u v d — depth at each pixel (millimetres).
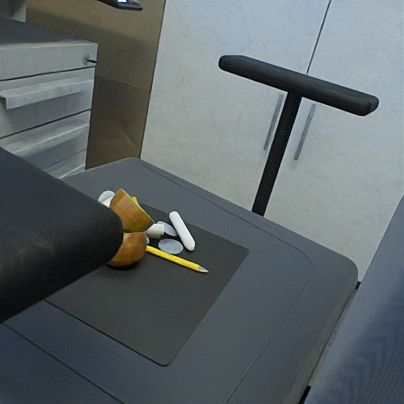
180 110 1299
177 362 371
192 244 523
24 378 324
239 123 1257
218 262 520
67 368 341
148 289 446
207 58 1215
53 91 897
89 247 145
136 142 1607
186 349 387
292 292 503
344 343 203
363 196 1224
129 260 447
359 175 1206
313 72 1142
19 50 809
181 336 396
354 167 1202
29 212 144
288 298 490
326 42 1105
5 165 170
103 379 339
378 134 1149
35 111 916
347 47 1094
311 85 598
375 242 1264
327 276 552
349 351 187
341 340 223
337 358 197
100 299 416
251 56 1176
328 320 481
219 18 1165
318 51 1119
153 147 1375
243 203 1350
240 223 629
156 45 1448
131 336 383
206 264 511
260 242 592
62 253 135
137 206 447
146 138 1371
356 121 1154
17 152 850
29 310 386
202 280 480
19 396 313
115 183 655
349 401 176
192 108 1285
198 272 492
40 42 909
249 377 374
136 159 759
